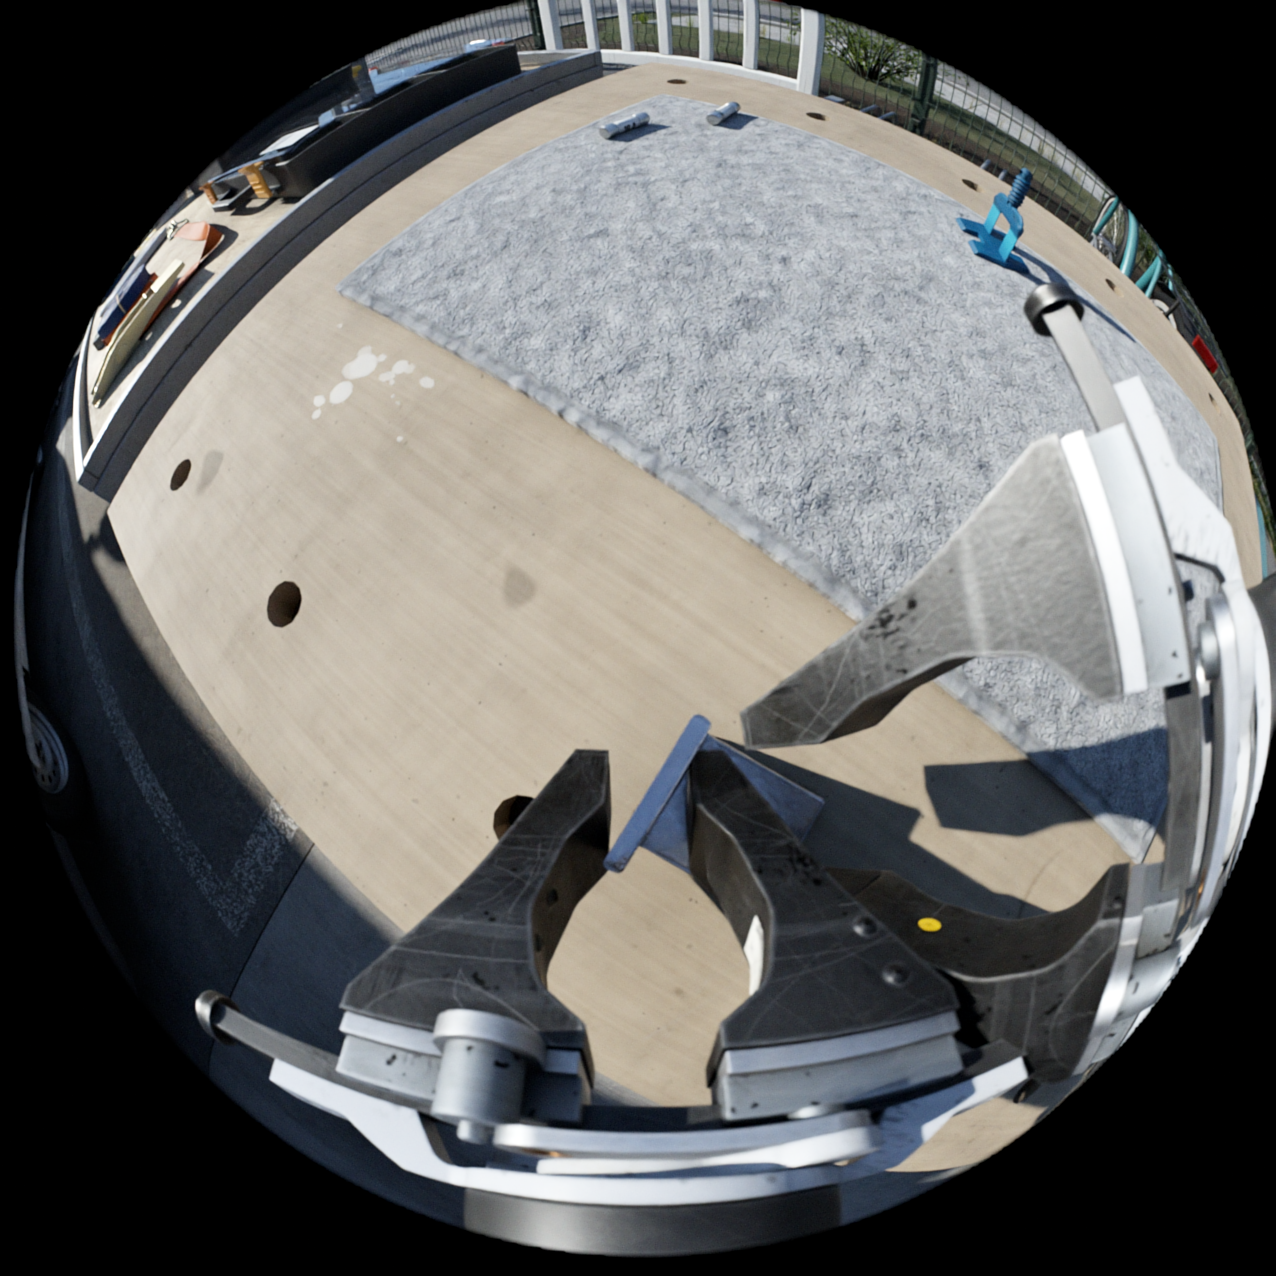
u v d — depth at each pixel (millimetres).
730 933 147
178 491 198
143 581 187
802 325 194
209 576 185
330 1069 55
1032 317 68
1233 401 1169
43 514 1278
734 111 244
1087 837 144
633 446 182
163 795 938
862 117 263
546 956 97
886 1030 63
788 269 203
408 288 212
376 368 205
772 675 166
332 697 170
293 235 251
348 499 188
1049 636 65
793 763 159
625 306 199
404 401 198
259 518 190
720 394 186
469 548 180
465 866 155
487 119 297
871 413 182
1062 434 179
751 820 110
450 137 288
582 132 247
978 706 155
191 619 180
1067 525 62
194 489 197
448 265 214
